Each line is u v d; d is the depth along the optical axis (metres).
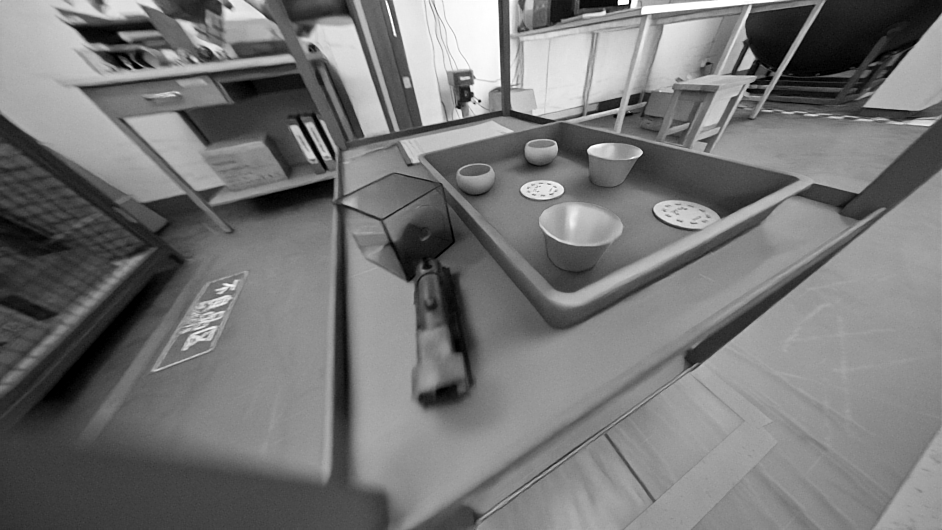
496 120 0.754
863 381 0.556
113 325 0.919
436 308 0.166
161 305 0.979
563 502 0.455
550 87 2.314
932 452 0.459
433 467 0.131
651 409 0.554
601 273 0.221
